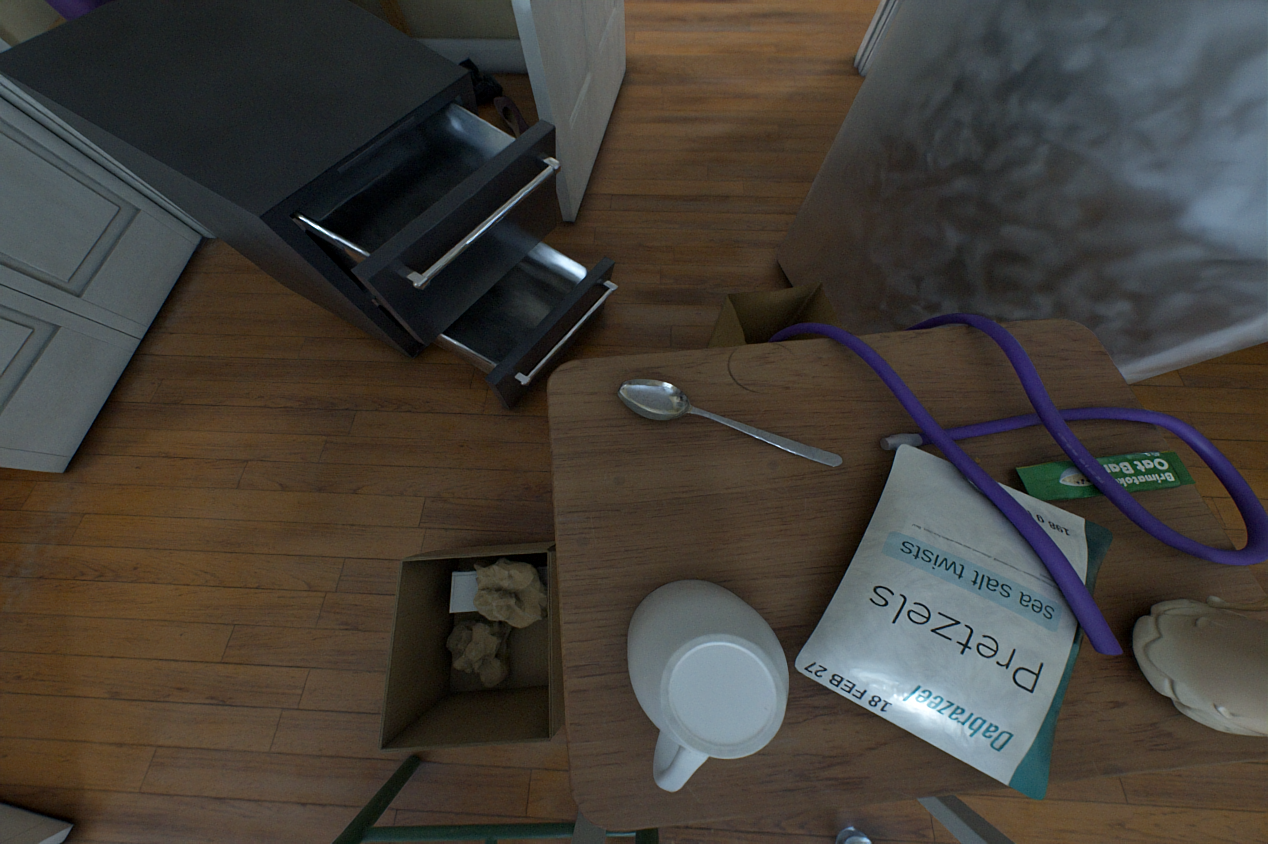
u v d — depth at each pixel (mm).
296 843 742
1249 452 988
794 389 354
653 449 336
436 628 794
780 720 184
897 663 244
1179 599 275
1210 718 241
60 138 971
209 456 1022
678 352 370
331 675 840
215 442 1036
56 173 964
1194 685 241
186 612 889
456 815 753
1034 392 317
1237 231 434
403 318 671
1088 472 296
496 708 724
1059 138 509
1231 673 228
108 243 1066
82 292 1019
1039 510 288
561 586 298
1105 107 464
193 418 1062
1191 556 299
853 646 252
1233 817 737
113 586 911
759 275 1210
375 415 1058
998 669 238
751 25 1696
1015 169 563
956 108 595
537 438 1028
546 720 664
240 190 539
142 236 1129
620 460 333
